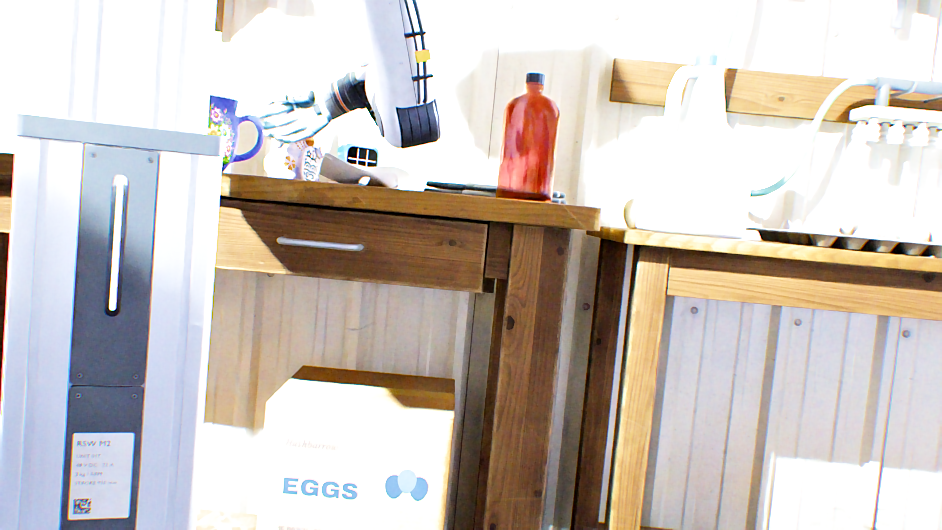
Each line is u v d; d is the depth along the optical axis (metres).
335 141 1.717
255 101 1.718
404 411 1.344
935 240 1.283
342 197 1.209
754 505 1.744
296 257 1.238
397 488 1.331
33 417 0.669
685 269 1.297
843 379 1.732
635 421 1.310
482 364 1.746
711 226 1.291
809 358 1.730
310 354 1.751
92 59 0.669
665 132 1.319
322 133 1.720
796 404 1.740
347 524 1.336
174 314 0.694
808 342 1.731
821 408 1.740
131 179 0.673
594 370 1.659
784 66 1.695
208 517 1.700
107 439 0.685
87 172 0.661
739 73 1.655
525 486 1.255
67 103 0.666
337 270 1.238
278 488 1.332
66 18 0.660
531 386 1.245
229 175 1.210
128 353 0.684
